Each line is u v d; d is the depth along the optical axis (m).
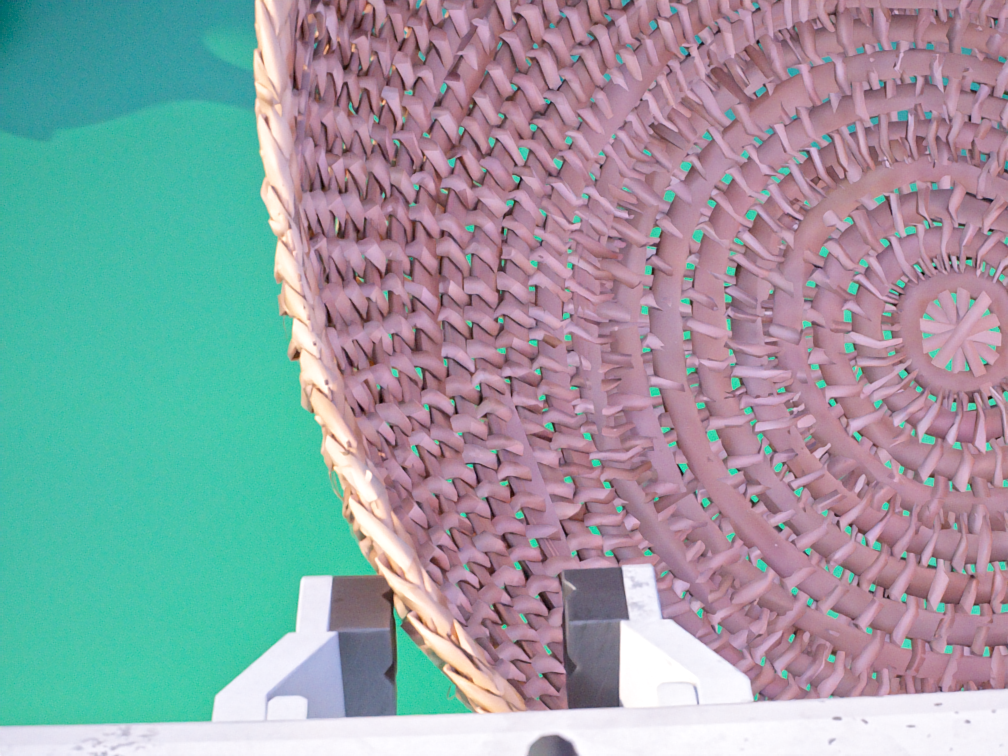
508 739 0.250
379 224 0.386
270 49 0.300
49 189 0.702
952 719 0.253
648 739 0.250
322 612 0.289
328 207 0.360
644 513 0.430
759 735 0.251
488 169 0.420
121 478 0.705
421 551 0.355
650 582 0.296
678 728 0.252
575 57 0.731
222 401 0.711
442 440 0.392
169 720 0.706
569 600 0.292
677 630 0.285
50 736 0.251
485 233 0.420
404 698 0.719
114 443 0.705
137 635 0.705
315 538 0.715
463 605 0.362
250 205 0.713
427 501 0.373
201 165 0.710
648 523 0.429
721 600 0.430
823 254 0.744
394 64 0.387
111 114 0.706
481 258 0.418
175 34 0.709
